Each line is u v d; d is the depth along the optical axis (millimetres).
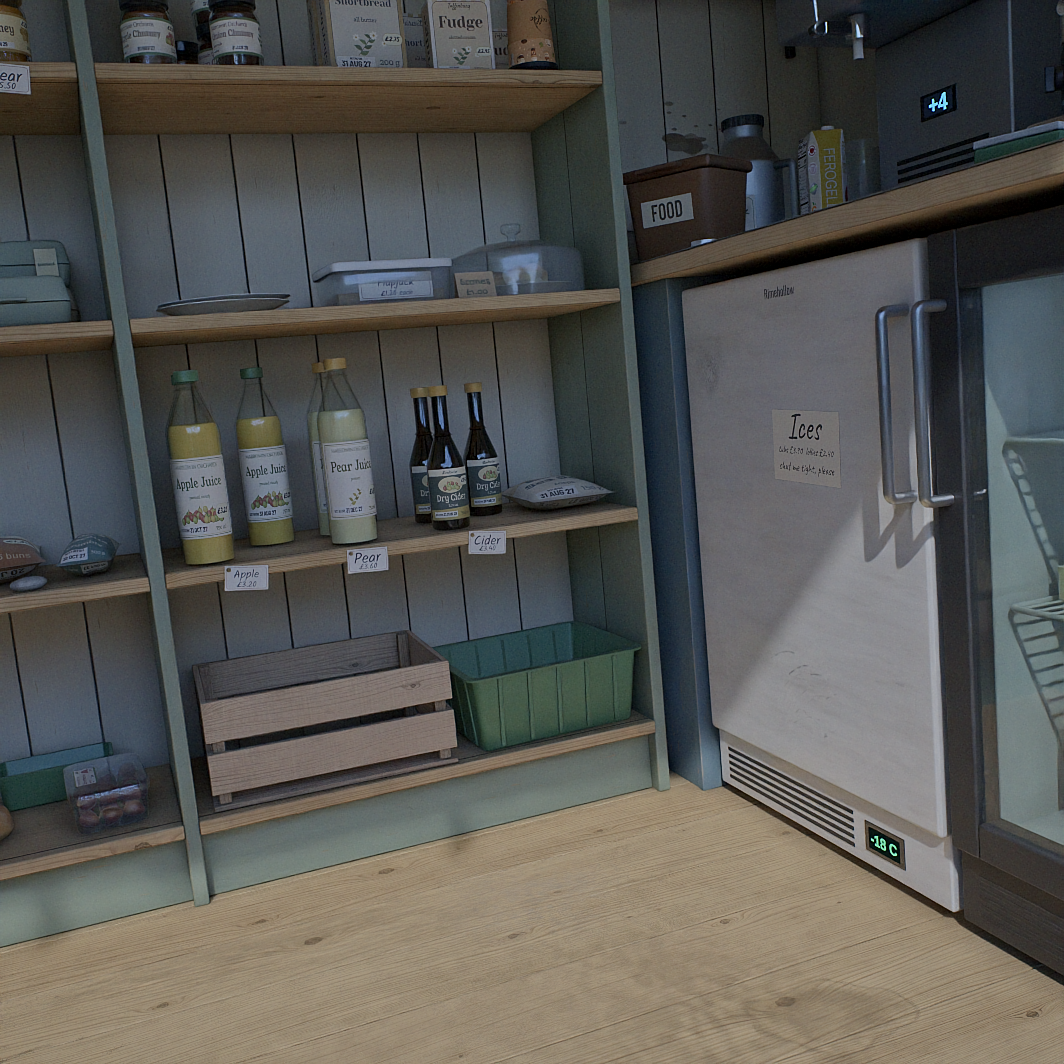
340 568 1963
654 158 2120
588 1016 1247
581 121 1821
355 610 1980
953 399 1225
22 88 1432
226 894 1647
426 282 1723
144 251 1794
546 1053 1186
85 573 1576
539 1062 1172
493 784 1799
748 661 1707
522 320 2047
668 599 1903
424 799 1757
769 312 1530
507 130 1984
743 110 2182
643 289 1837
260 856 1667
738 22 2160
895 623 1369
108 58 1748
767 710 1675
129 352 1509
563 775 1845
